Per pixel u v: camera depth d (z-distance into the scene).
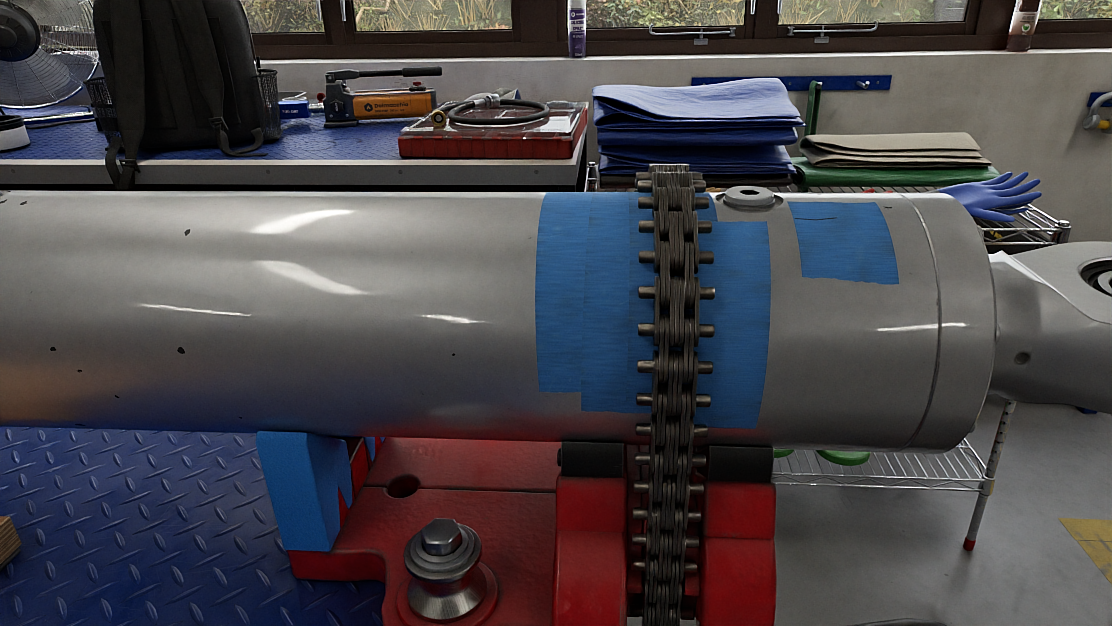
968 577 1.638
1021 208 1.408
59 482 0.590
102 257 0.408
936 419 0.384
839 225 0.389
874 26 2.337
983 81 2.278
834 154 1.621
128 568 0.505
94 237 0.415
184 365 0.404
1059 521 1.792
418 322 0.388
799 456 2.042
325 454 0.459
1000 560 1.682
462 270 0.390
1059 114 2.302
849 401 0.381
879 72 2.290
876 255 0.377
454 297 0.387
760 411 0.390
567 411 0.400
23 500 0.572
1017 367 0.405
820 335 0.371
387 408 0.410
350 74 2.052
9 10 2.035
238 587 0.487
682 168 0.420
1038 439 2.092
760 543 0.420
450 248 0.396
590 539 0.424
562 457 0.425
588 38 2.420
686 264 0.365
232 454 0.620
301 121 2.162
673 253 0.366
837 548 1.725
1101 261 0.460
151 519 0.549
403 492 0.545
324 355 0.395
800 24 2.363
